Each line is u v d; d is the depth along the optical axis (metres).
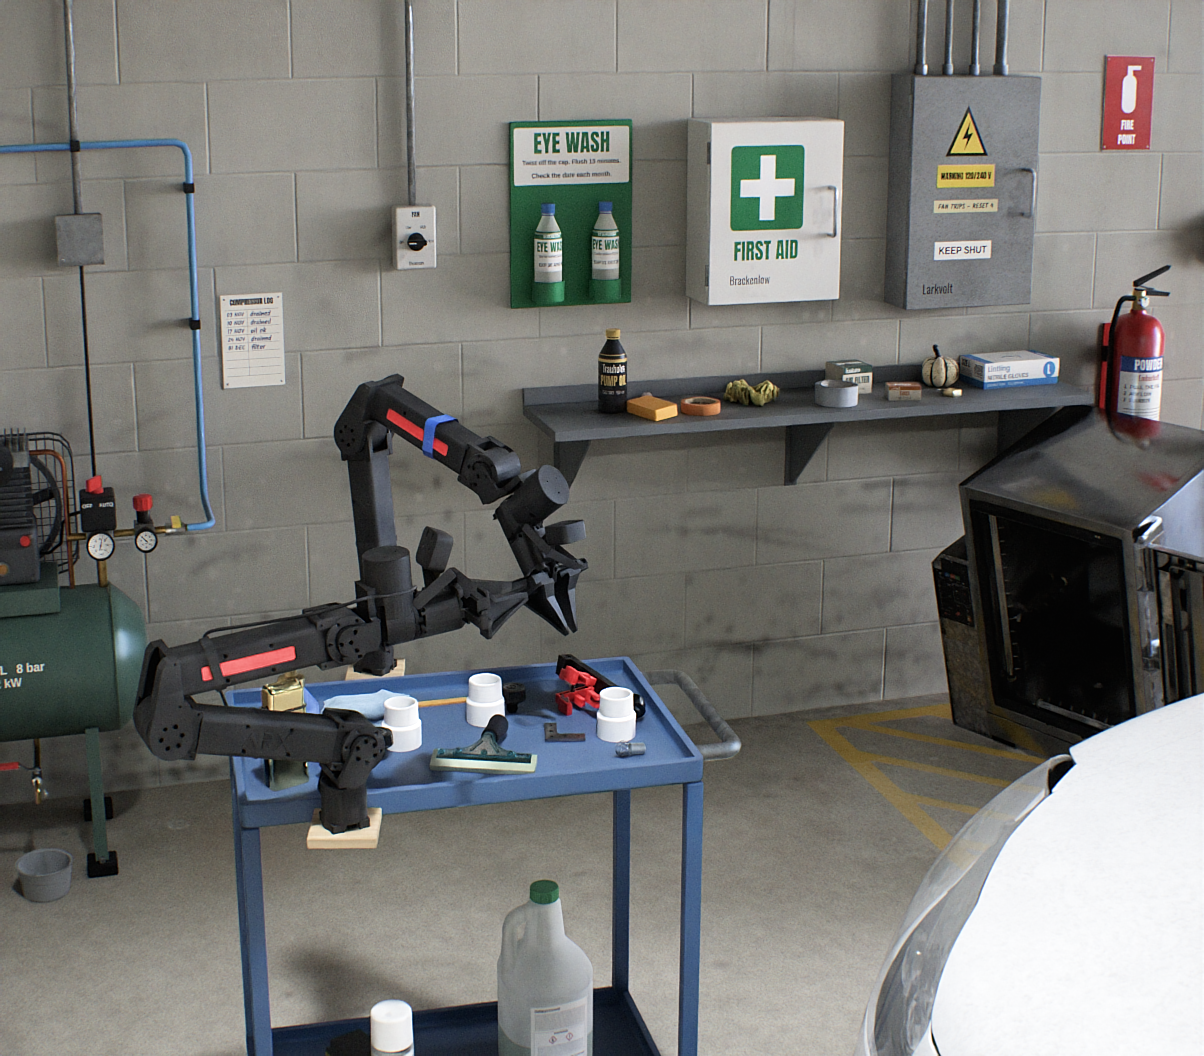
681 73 4.409
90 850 4.122
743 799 4.393
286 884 3.971
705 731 4.803
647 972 3.609
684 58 4.401
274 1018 3.440
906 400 4.536
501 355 4.449
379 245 4.296
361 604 2.276
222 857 4.095
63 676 3.887
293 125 4.170
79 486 4.226
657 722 2.688
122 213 4.105
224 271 4.204
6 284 4.068
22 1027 3.393
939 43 4.585
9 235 4.043
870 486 4.833
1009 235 4.626
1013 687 4.662
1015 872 2.170
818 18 4.475
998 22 4.579
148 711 2.163
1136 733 2.474
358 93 4.195
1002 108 4.534
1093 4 4.685
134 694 3.982
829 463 4.781
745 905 3.876
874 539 4.876
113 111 4.044
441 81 4.244
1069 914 2.052
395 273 4.324
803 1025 3.414
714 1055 3.318
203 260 4.185
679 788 4.457
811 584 4.853
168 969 3.613
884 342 4.743
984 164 4.557
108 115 4.043
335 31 4.145
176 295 4.186
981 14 4.599
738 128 4.308
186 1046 3.342
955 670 4.746
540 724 2.685
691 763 2.500
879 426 4.797
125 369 4.192
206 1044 3.349
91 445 4.187
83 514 3.929
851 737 4.758
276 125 4.159
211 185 4.149
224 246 4.191
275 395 4.310
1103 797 2.294
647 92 4.394
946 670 4.762
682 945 2.580
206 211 4.159
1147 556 4.040
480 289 4.393
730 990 3.540
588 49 4.327
